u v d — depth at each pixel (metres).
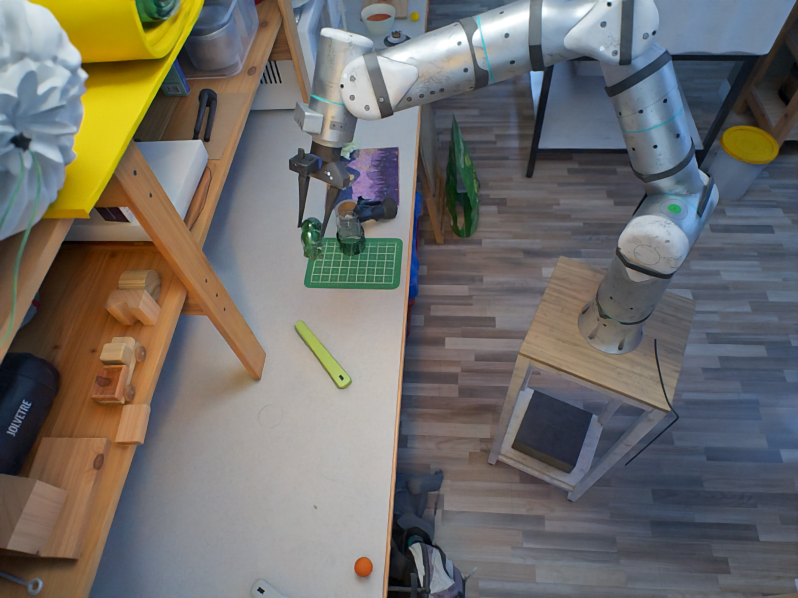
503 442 2.005
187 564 1.078
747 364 2.244
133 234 0.940
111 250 1.001
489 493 2.051
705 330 2.348
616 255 1.050
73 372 0.864
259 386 1.287
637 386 1.192
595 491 2.020
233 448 1.206
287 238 1.537
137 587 1.060
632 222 0.950
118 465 0.770
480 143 3.128
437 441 2.180
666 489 2.000
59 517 0.716
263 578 1.053
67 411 0.825
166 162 1.001
